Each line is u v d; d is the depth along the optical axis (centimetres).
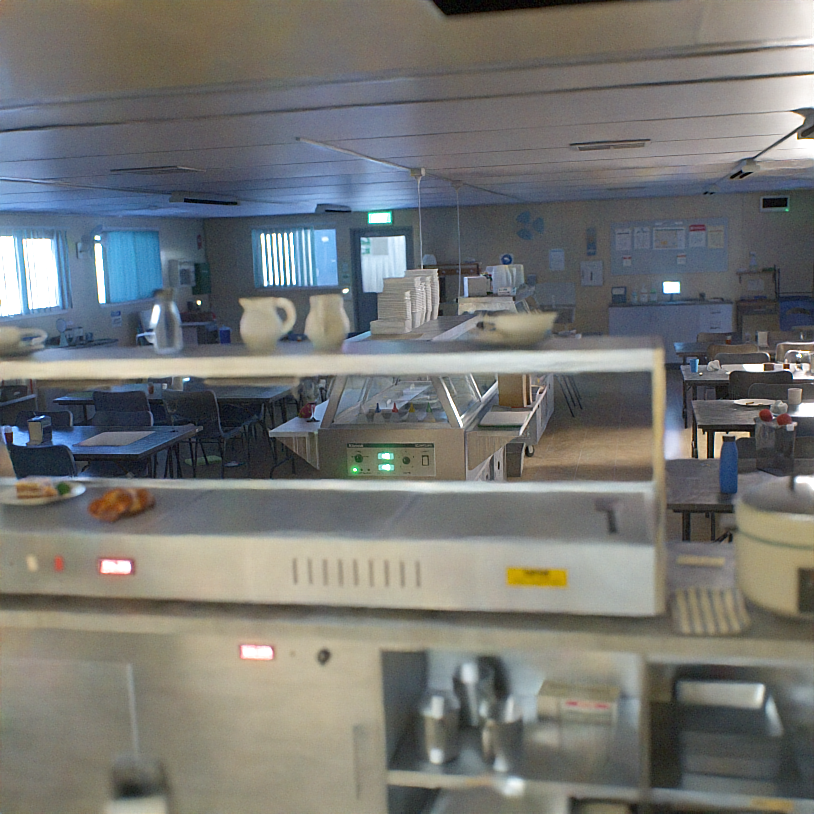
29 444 633.4
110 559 279.9
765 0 231.0
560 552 253.7
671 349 1413.9
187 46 253.5
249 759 278.5
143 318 1350.9
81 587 283.4
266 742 276.6
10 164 551.3
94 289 1261.0
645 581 250.4
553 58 293.5
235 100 350.3
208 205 1148.8
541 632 249.6
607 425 1030.9
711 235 1425.1
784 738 252.8
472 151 592.5
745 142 611.6
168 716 281.6
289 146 517.9
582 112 426.7
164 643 275.3
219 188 844.3
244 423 855.2
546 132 502.4
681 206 1428.6
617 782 258.6
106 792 287.2
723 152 683.9
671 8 234.8
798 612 242.8
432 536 264.3
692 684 286.7
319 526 278.3
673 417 1059.7
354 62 286.9
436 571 261.2
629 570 250.8
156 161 570.6
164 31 236.3
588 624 253.5
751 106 430.9
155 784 153.3
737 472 445.8
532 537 259.7
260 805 280.0
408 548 261.8
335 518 285.8
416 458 545.4
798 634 241.7
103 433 660.8
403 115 411.2
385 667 268.0
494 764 266.0
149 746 284.4
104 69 281.8
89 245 1220.3
